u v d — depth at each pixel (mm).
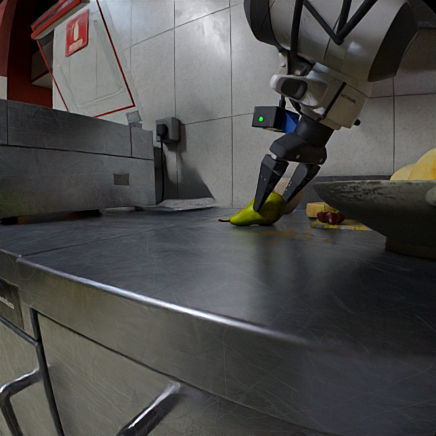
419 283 162
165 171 1088
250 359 122
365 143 715
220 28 888
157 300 152
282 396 116
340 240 313
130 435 160
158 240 332
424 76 613
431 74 602
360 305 136
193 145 1004
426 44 593
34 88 3359
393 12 188
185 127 1013
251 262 225
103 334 181
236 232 385
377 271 191
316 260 228
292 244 295
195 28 938
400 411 90
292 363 112
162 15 1005
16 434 279
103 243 318
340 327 115
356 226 397
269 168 365
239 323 125
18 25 2996
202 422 160
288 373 113
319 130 351
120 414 207
